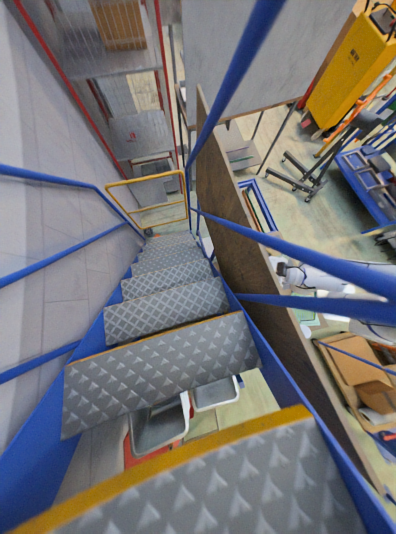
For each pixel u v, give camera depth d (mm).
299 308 250
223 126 2679
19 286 467
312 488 257
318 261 192
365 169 2115
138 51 1122
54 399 434
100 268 871
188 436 1518
